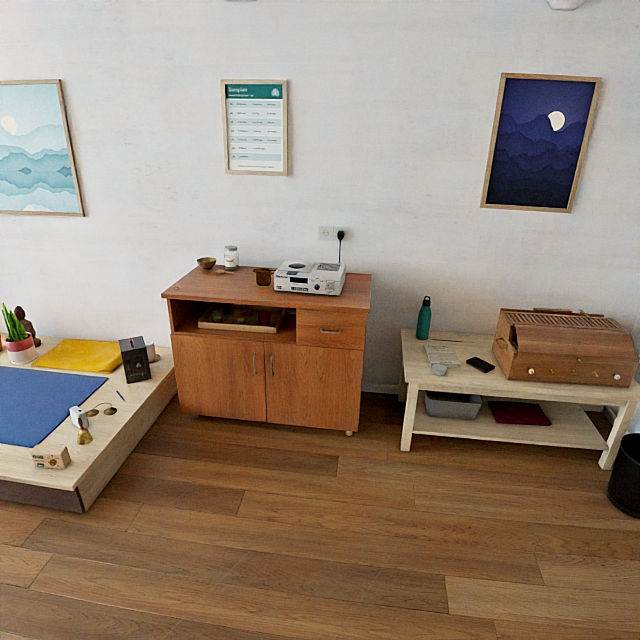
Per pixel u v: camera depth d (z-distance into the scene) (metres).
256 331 2.197
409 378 2.023
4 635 1.343
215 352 2.174
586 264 2.257
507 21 1.861
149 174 2.357
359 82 2.042
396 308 2.501
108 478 1.980
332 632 1.409
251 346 2.132
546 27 1.850
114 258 2.599
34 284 2.751
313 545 1.717
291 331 2.218
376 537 1.759
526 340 1.955
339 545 1.720
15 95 2.256
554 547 1.721
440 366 2.082
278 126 2.164
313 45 2.001
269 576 1.589
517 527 1.813
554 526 1.817
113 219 2.494
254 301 2.013
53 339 2.853
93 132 2.298
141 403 2.232
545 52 1.891
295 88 2.088
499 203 2.181
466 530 1.797
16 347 2.491
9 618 1.394
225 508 1.873
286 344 2.103
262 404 2.272
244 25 2.000
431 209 2.246
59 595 1.482
